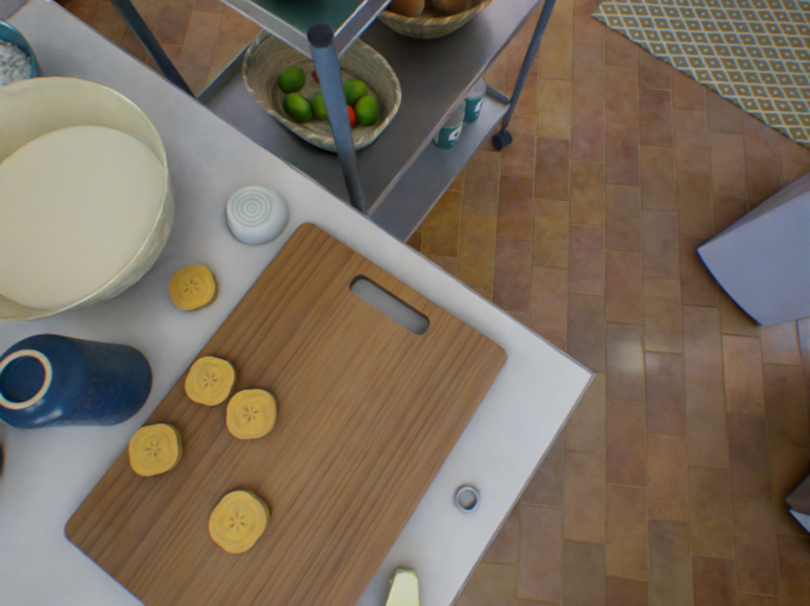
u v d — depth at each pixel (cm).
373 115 73.9
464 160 116.3
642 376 119.7
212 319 44.3
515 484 40.6
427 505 40.2
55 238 41.1
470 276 126.4
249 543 37.0
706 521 111.1
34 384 33.0
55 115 42.6
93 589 38.6
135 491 38.8
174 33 146.5
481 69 78.0
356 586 37.0
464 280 126.2
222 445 39.7
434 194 114.0
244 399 39.8
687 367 120.2
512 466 40.9
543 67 143.1
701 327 122.8
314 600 36.8
